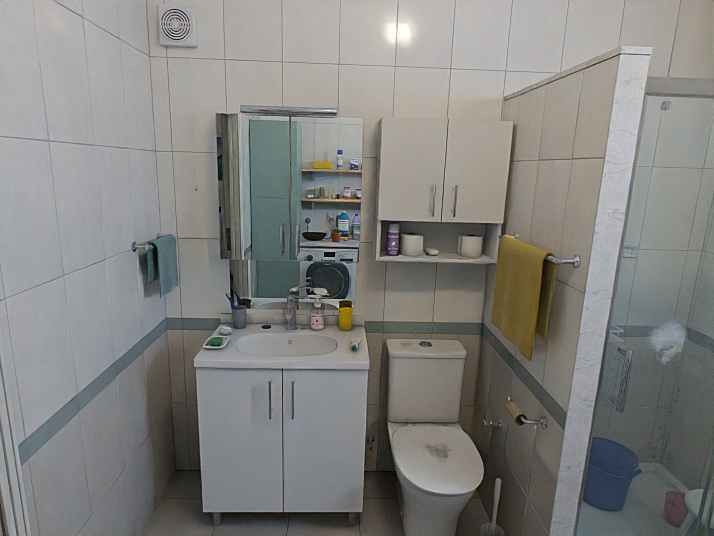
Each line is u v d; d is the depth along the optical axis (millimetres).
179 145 2071
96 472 1615
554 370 1548
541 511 1622
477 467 1833
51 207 1329
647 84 1260
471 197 1970
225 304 2244
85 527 1551
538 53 2038
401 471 1812
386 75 2036
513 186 1948
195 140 2069
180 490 2290
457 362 2150
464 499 1761
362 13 1977
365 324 2293
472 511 2210
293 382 1822
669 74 2077
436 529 1865
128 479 1870
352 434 1931
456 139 1914
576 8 2002
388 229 2055
